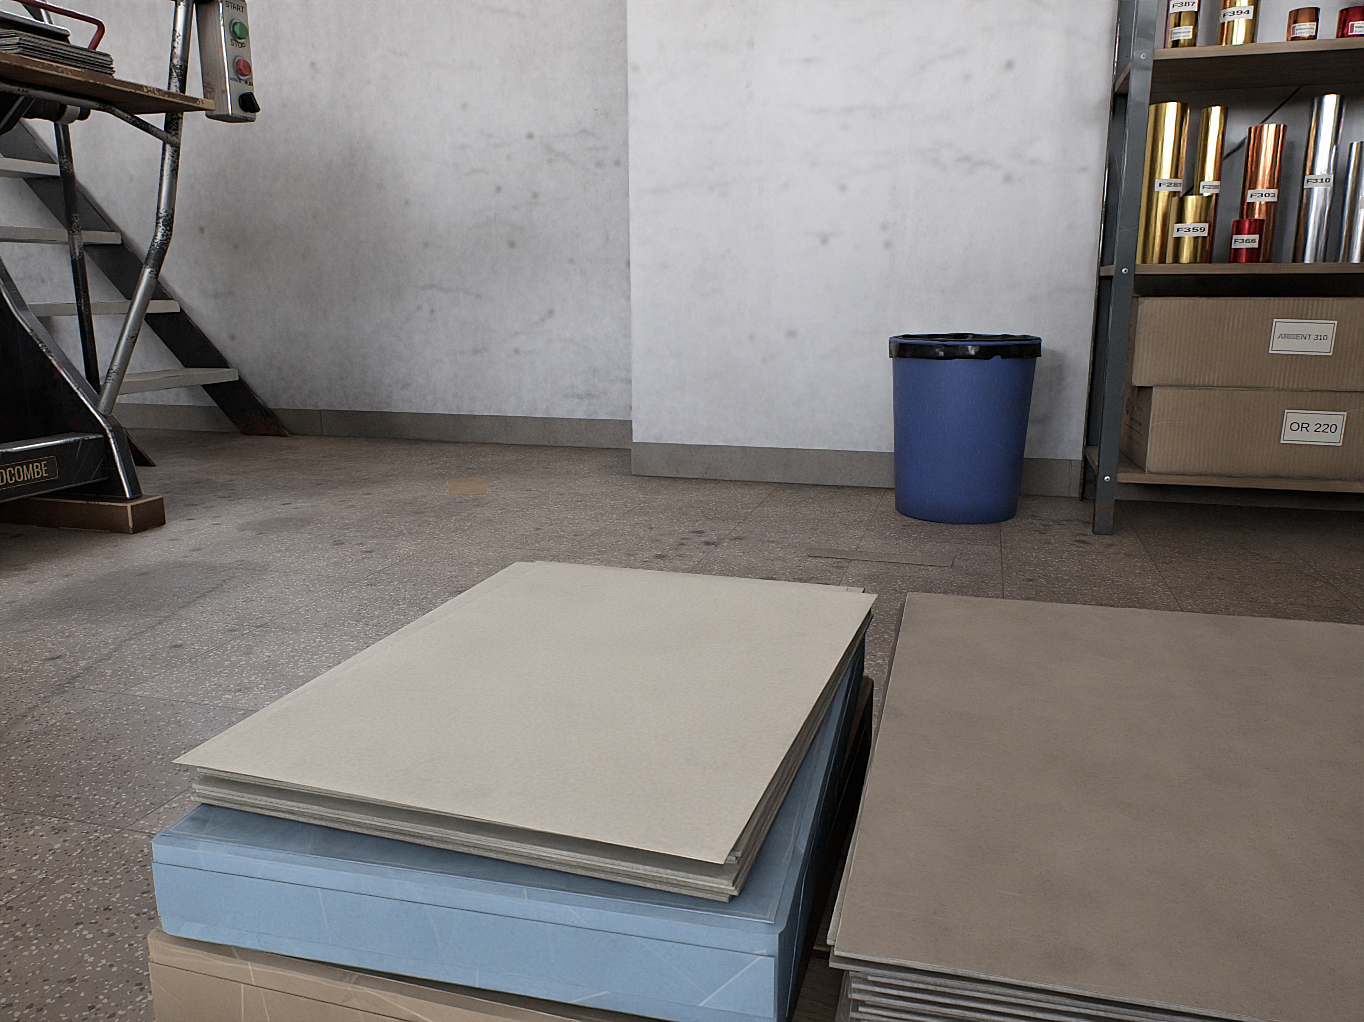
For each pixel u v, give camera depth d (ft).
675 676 1.802
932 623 2.194
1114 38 6.915
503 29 9.376
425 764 1.472
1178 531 6.520
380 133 9.913
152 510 6.644
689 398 8.243
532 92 9.421
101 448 6.471
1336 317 5.918
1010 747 1.605
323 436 10.735
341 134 10.027
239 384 10.736
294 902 1.378
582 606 2.197
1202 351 6.144
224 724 3.680
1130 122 5.921
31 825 2.992
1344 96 6.221
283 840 1.411
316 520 6.883
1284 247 6.892
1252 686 1.846
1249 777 1.505
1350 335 5.918
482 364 10.115
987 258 7.416
